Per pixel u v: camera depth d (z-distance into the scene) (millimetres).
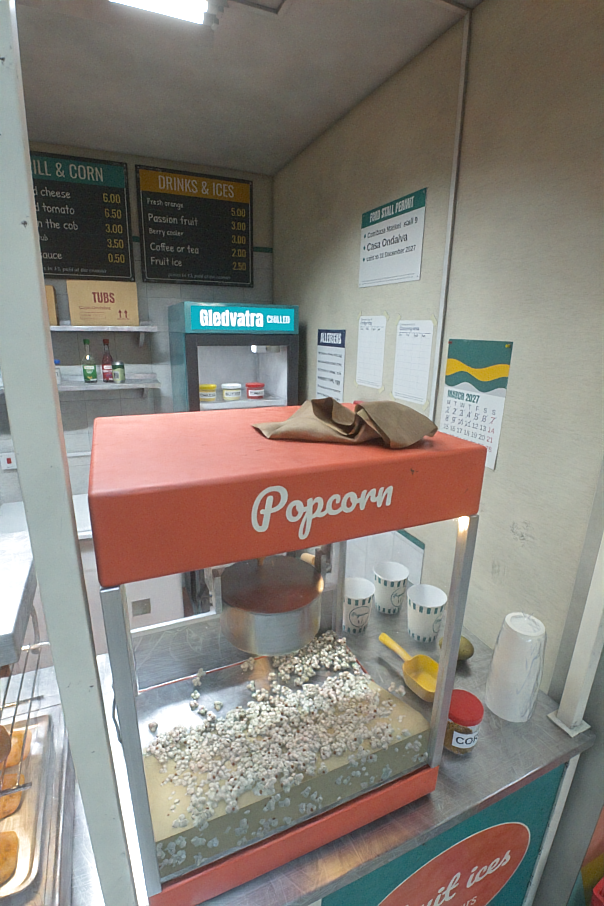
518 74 1103
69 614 455
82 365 2391
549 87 1032
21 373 380
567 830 1119
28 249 358
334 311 2135
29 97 1724
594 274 991
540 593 1212
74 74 1566
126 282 2287
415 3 1193
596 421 1023
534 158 1093
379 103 1644
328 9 1228
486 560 1387
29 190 351
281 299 2740
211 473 517
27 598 670
